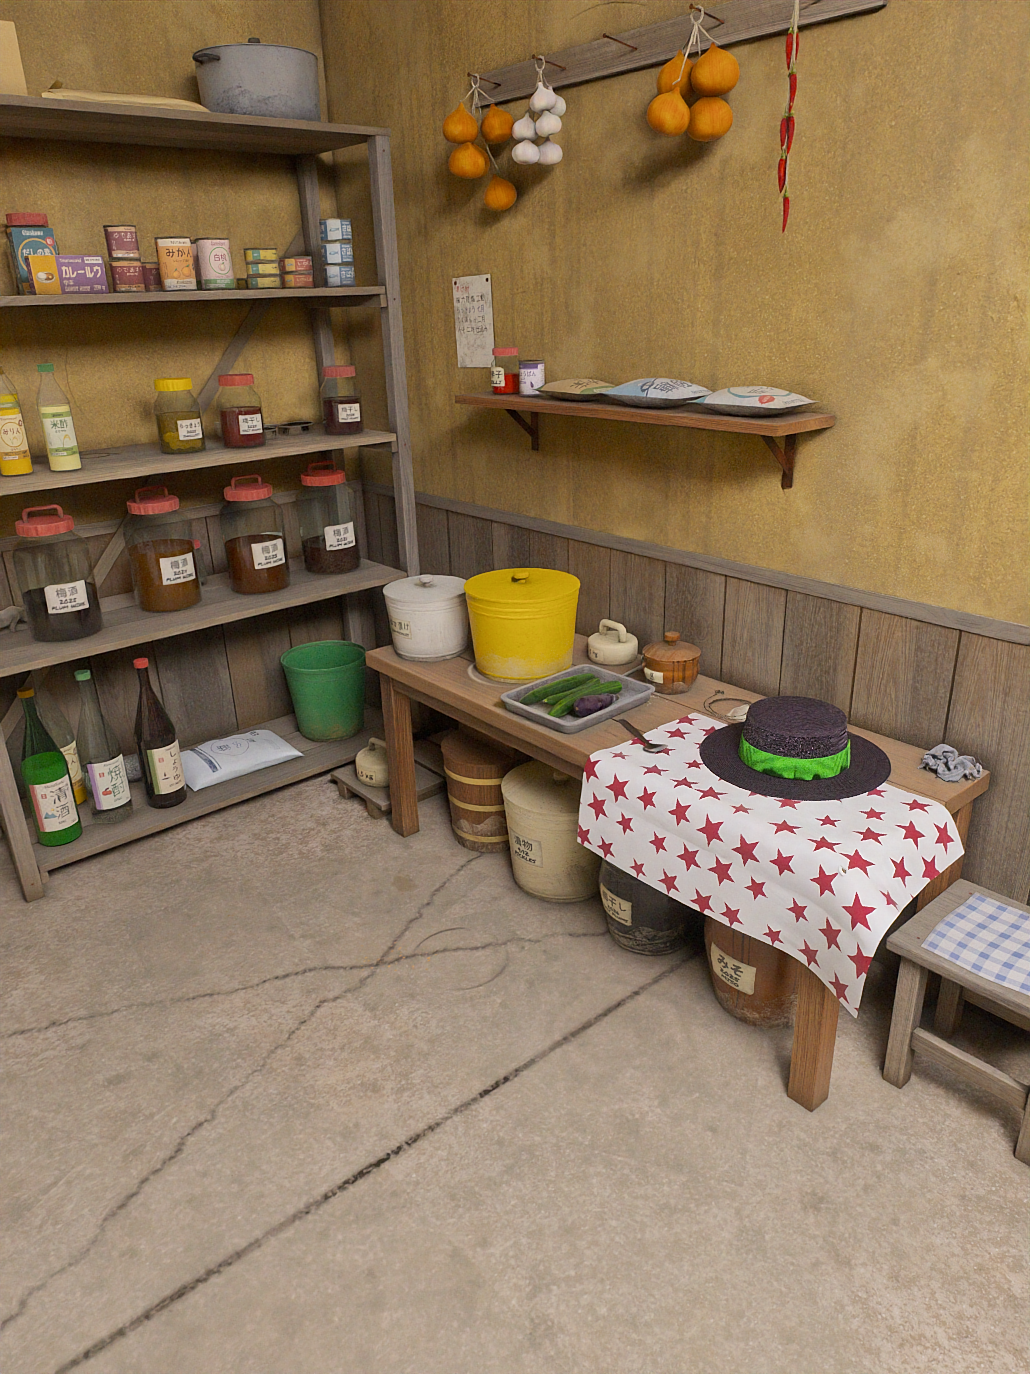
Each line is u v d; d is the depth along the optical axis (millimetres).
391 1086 1703
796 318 1718
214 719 2890
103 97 1984
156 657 2720
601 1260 1386
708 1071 1713
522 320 2251
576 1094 1673
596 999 1895
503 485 2468
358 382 2850
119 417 2475
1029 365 1448
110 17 2220
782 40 1601
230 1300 1347
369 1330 1302
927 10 1423
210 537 2726
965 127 1427
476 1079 1712
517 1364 1255
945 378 1548
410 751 2411
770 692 1998
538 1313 1317
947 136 1449
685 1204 1466
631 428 2085
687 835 1604
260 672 2949
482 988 1936
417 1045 1794
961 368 1525
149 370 2491
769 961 1717
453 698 2073
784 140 1549
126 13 2238
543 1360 1259
